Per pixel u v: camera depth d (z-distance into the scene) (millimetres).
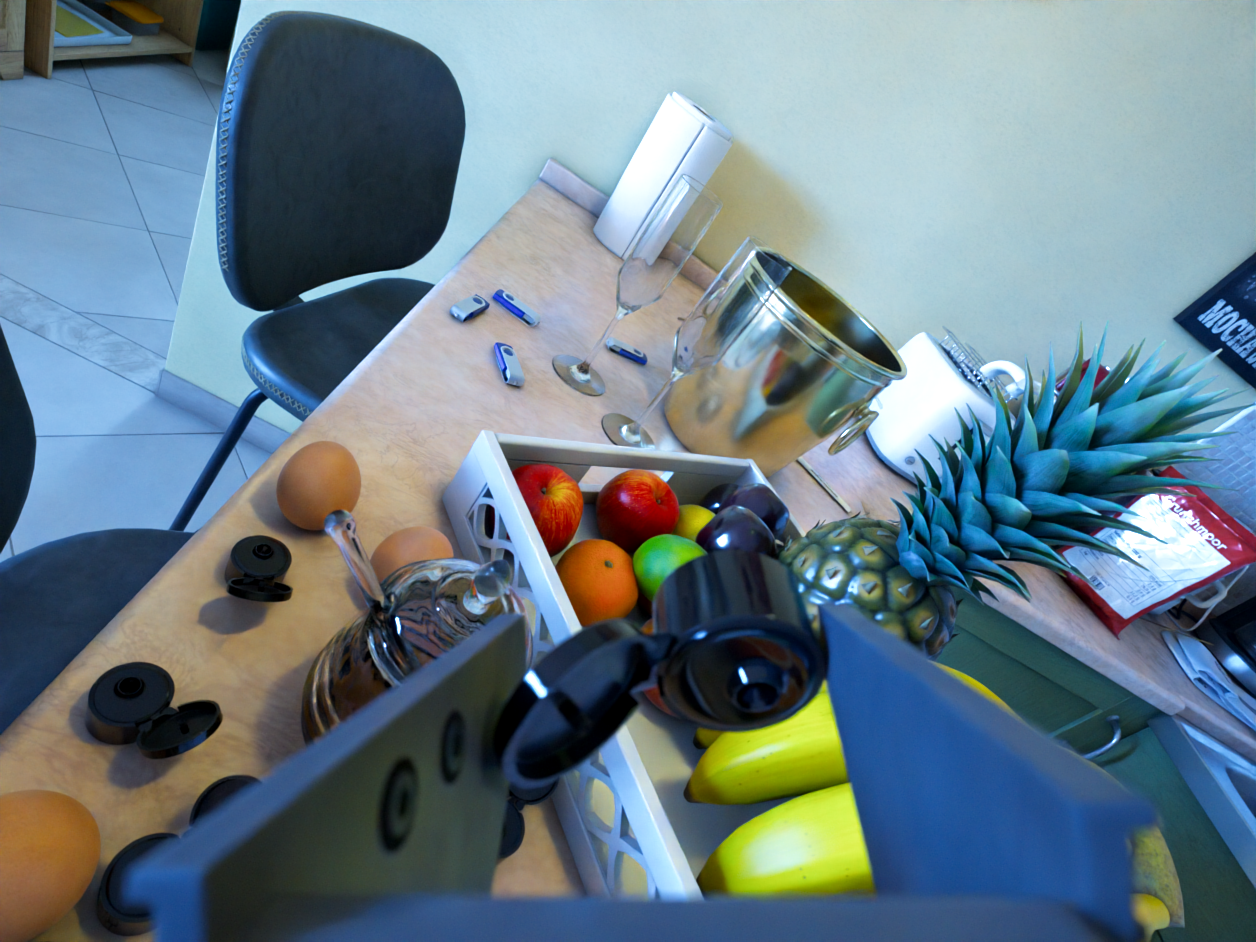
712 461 576
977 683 369
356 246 922
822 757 316
